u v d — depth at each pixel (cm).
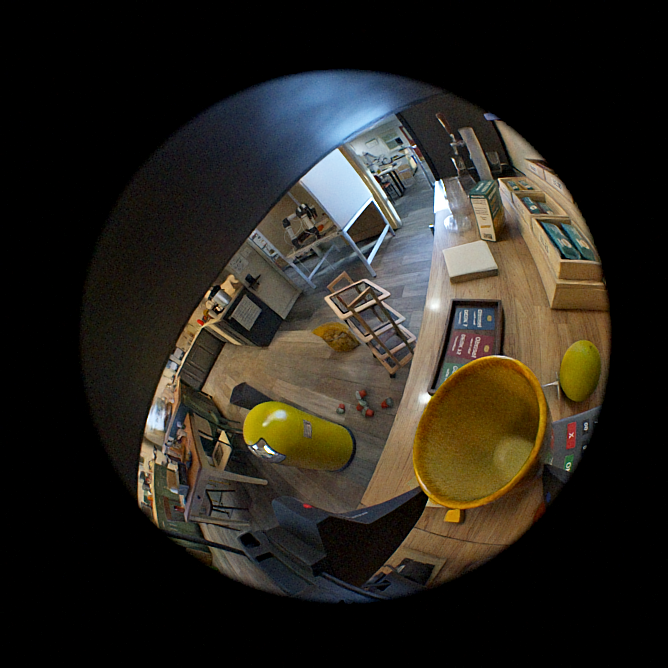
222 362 427.8
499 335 26.1
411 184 389.3
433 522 17.0
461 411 11.1
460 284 39.3
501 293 31.0
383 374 145.6
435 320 38.8
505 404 10.1
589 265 9.7
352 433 129.9
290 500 5.1
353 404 145.8
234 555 88.4
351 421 137.7
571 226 12.7
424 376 33.7
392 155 593.3
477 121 37.2
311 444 93.5
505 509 11.6
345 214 180.4
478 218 36.3
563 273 15.4
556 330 19.4
